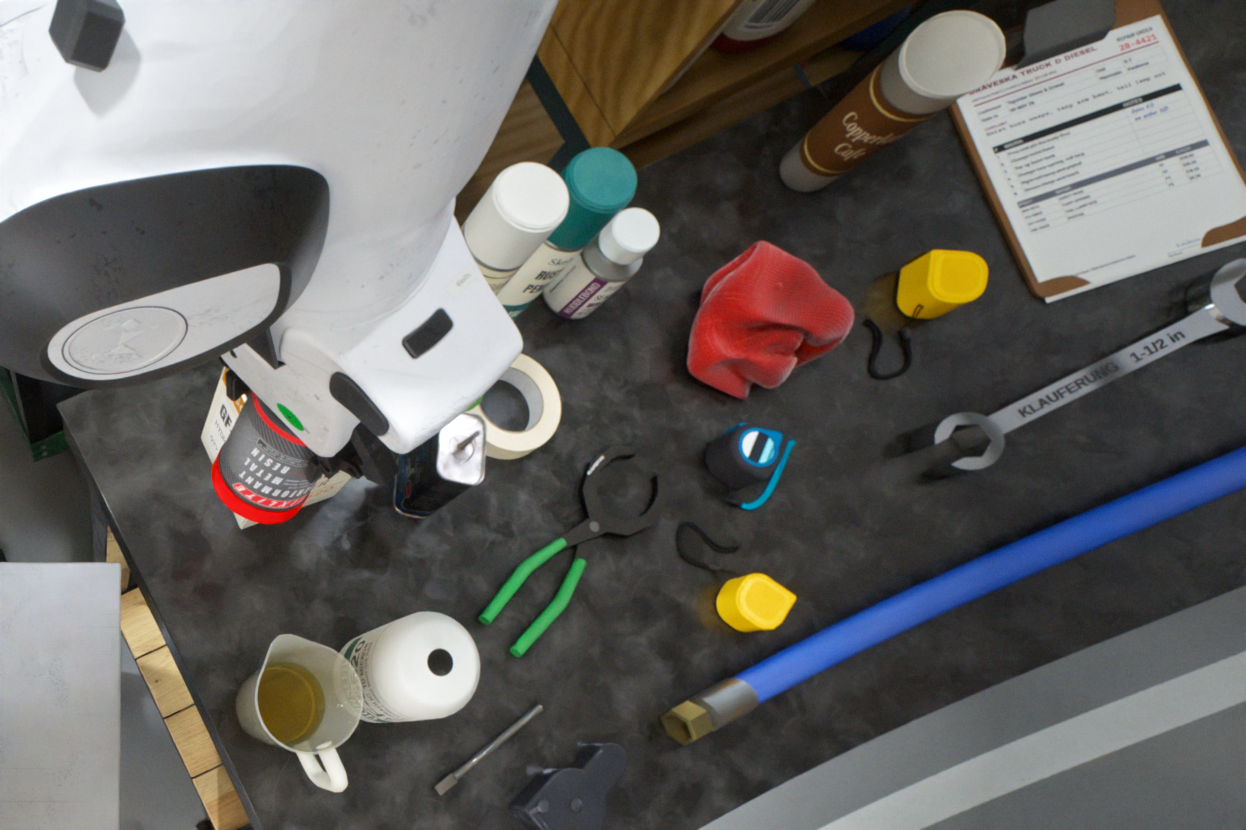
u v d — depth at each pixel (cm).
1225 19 77.3
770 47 81.0
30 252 16.4
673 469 73.0
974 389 73.6
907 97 66.0
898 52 66.1
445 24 13.0
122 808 159.8
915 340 74.2
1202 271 74.6
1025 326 74.3
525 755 70.1
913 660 70.8
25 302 17.5
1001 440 70.9
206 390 73.9
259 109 14.4
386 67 13.7
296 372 27.9
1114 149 75.6
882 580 71.7
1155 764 159.4
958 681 70.6
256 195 15.9
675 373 74.0
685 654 71.0
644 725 70.3
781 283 68.8
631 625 71.3
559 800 66.7
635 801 69.6
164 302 17.9
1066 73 76.5
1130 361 72.4
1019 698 160.9
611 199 55.1
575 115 83.1
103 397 73.8
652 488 72.8
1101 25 75.9
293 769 70.2
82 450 73.3
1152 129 75.8
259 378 36.3
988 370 73.8
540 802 66.2
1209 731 160.0
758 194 76.0
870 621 67.8
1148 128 75.8
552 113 88.4
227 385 44.8
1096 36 76.4
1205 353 73.8
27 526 165.8
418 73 13.9
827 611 71.4
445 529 72.4
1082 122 76.0
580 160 55.4
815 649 67.5
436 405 25.2
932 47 68.0
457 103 14.8
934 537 72.1
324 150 15.7
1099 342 74.0
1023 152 75.8
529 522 72.4
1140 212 74.9
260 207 16.1
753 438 69.6
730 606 69.7
